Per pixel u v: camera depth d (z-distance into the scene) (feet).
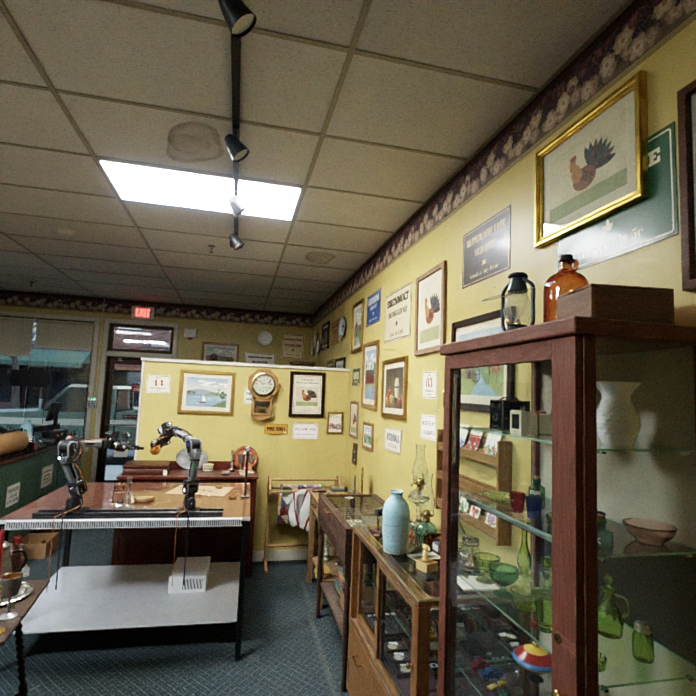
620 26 5.079
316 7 5.200
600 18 5.189
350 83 6.448
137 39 5.795
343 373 16.406
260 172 9.197
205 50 5.933
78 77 6.561
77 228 12.984
